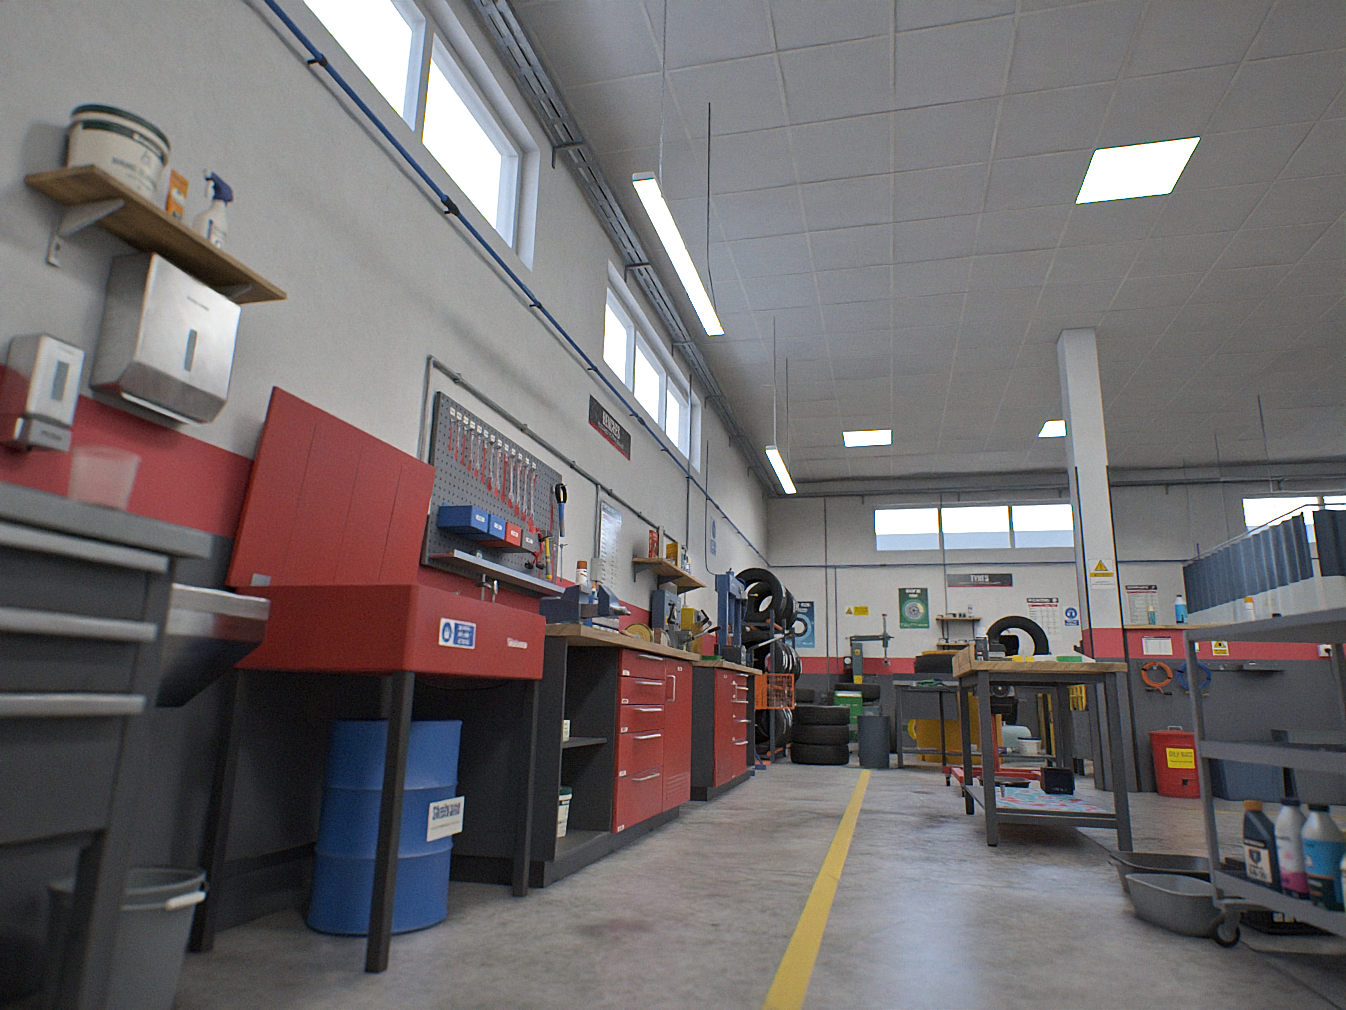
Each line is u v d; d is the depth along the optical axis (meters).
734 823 4.517
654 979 1.986
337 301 2.880
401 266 3.276
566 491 4.646
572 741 3.244
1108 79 4.594
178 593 1.750
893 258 6.494
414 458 3.112
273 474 2.428
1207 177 5.419
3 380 1.762
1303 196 5.596
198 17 2.324
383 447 2.924
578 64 4.575
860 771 8.120
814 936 2.380
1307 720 6.584
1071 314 7.343
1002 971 2.107
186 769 2.199
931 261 6.518
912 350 8.179
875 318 7.517
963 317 7.456
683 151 5.285
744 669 6.439
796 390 9.307
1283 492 11.599
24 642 1.161
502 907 2.623
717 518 9.292
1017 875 3.306
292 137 2.685
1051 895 2.969
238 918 2.356
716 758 5.503
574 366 5.097
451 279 3.658
